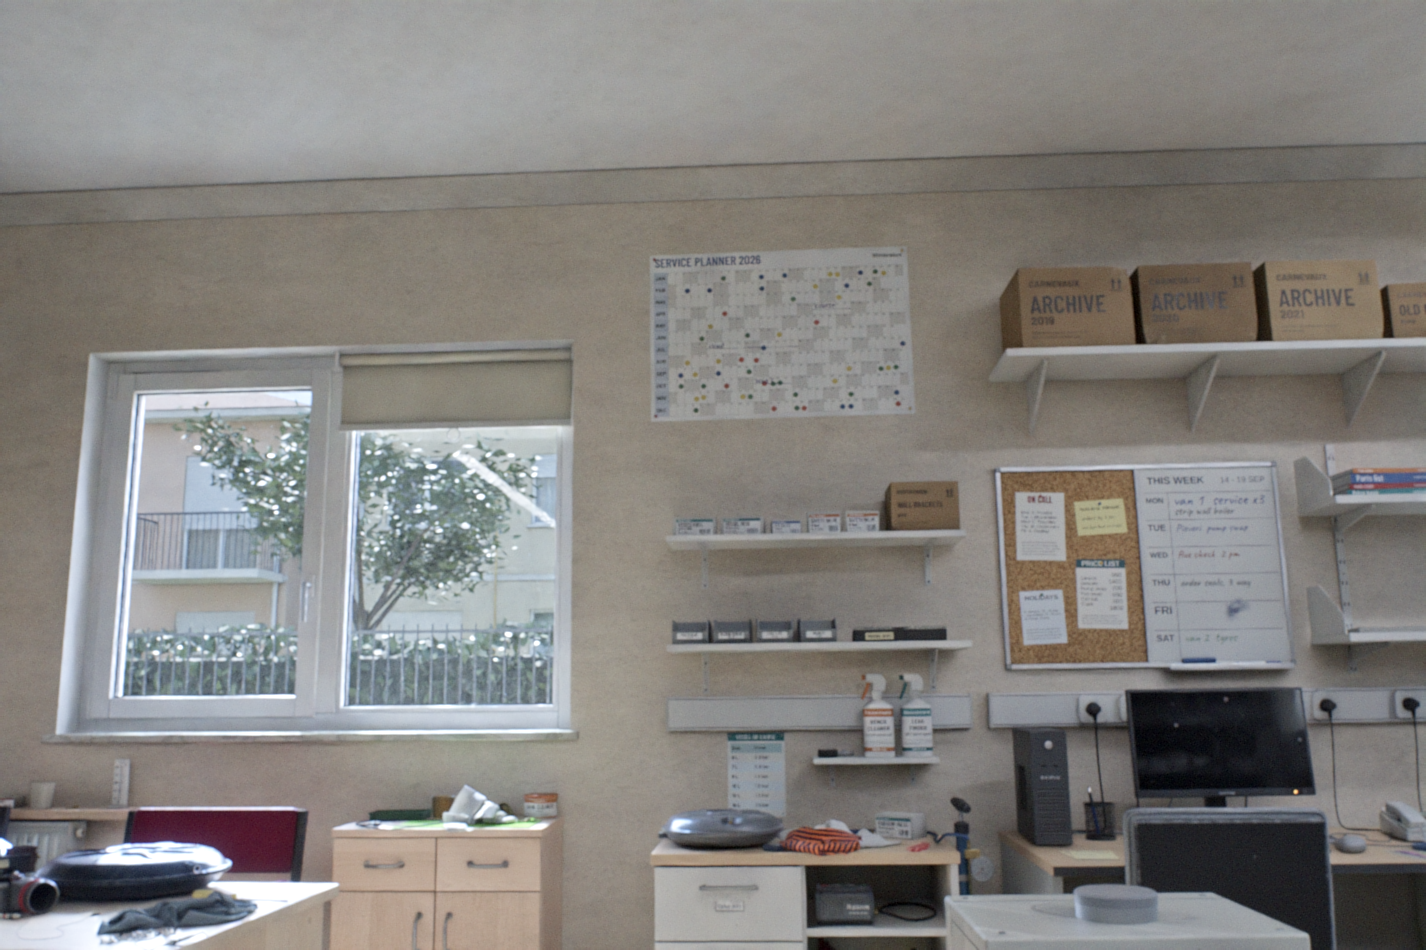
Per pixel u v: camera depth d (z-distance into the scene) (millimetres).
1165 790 3242
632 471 3755
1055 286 3487
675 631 3447
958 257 3825
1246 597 3563
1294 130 3637
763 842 3154
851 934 3016
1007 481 3670
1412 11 2994
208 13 2950
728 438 3757
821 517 3529
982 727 3548
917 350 3775
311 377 3978
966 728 3550
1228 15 3011
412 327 3887
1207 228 3795
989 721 3527
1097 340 3453
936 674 3584
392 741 3641
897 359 3771
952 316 3789
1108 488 3648
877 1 2940
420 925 3203
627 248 3895
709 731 3592
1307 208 3788
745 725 3550
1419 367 3616
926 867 3464
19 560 3817
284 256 3960
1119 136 3670
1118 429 3691
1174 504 3627
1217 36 3108
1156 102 3458
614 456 3767
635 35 3080
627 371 3817
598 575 3700
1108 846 3085
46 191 3963
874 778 3538
